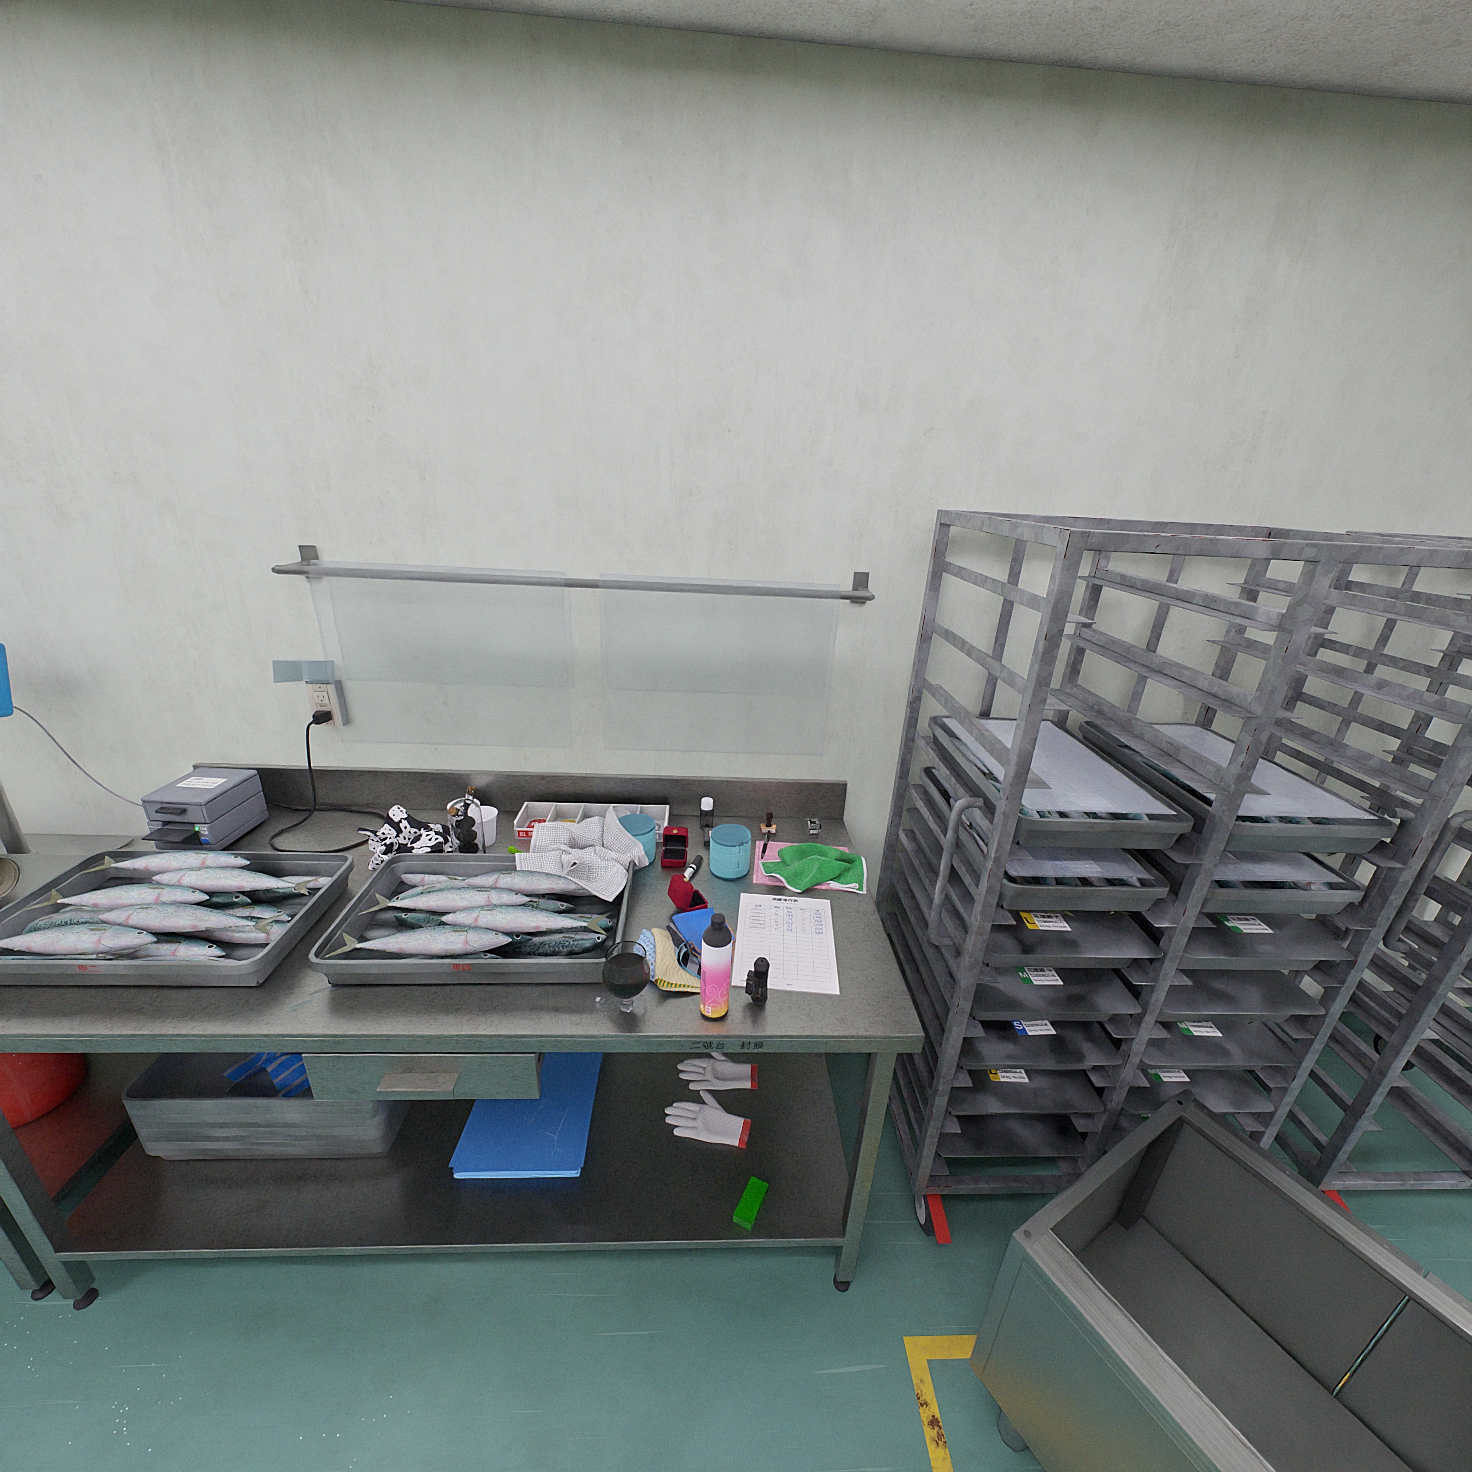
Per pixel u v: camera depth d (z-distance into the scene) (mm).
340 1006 1143
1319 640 1680
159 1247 1343
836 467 1524
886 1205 1685
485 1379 1326
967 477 1546
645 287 1370
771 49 1232
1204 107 1295
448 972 1179
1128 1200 1486
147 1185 1454
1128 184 1338
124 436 1435
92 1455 1201
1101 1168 1242
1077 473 1554
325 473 1481
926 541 1600
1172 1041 1472
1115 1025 1416
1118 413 1506
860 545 1597
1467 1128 1989
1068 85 1273
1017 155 1312
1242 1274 1363
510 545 1560
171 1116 1419
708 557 1592
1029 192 1336
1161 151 1320
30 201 1272
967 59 1251
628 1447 1245
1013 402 1487
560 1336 1397
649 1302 1462
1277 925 1408
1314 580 1014
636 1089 1740
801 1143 1623
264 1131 1450
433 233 1318
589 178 1295
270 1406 1273
